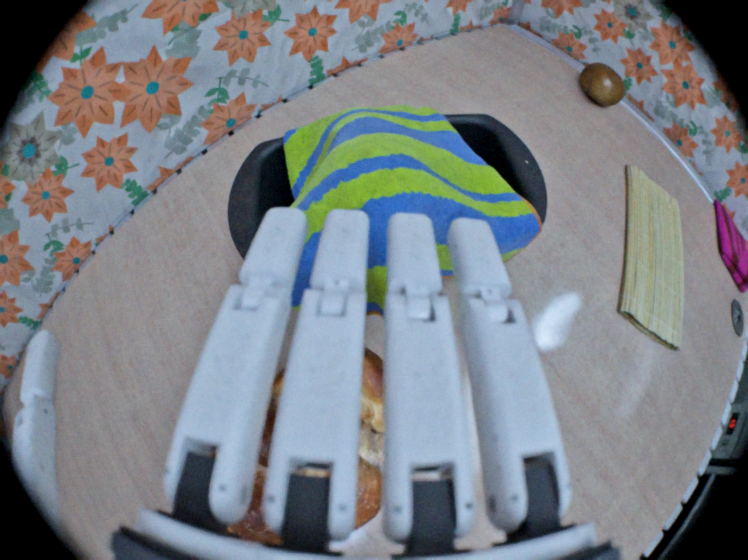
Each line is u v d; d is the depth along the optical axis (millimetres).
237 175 231
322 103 358
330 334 61
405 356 58
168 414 236
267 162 247
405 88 364
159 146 288
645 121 365
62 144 175
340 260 77
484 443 52
